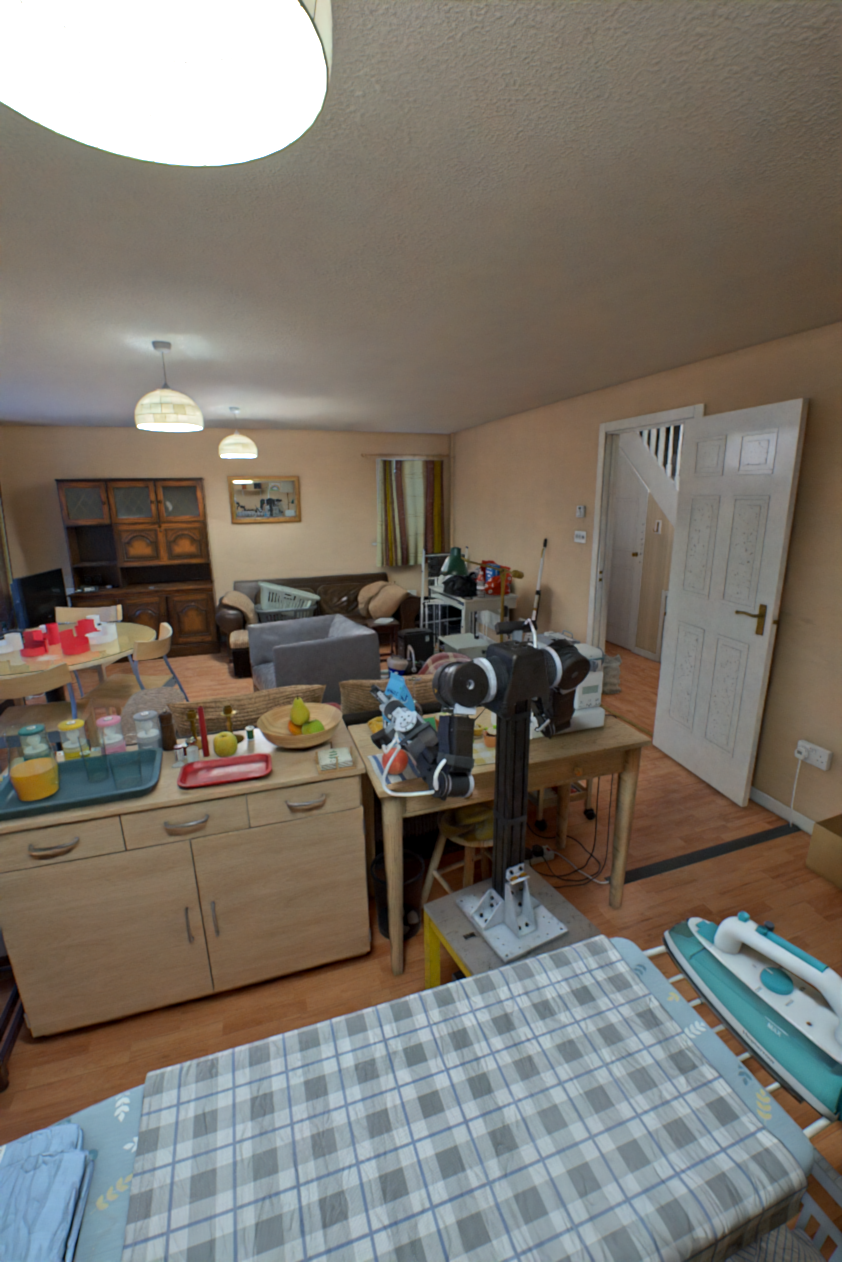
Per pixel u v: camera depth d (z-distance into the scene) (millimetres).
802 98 932
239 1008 1697
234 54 501
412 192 1260
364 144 1078
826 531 2351
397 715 1351
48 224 1356
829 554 2348
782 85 902
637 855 2418
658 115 990
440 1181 532
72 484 4967
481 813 1859
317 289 1863
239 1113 595
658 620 5147
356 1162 549
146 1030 1620
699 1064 642
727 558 2742
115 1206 509
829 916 2032
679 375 3050
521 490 4911
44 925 1452
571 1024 698
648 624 5284
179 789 1529
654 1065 643
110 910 1504
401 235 1476
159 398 2415
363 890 1768
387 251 1575
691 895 2165
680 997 735
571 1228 492
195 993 1655
